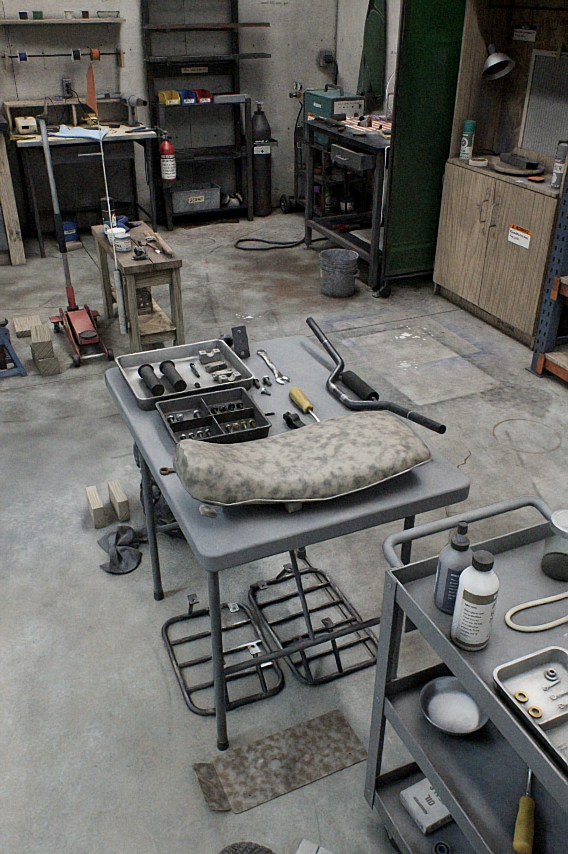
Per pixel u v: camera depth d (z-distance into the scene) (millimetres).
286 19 5667
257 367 2076
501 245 3948
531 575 1356
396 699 1476
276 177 6224
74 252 5311
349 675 2096
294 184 5990
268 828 1717
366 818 1739
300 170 5874
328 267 4485
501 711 1065
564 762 1001
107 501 2787
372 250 4543
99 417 3319
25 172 5433
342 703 2015
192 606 2225
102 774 1832
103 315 4322
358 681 2078
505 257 3938
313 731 1936
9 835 1701
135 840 1692
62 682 2071
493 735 1406
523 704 1113
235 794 1785
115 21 5063
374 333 4118
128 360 2052
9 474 2936
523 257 3814
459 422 3295
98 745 1901
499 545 1396
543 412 3374
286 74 5860
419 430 3235
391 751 1890
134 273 3601
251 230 5792
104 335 4080
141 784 1810
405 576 1327
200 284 4766
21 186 5466
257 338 4055
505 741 1396
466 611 1163
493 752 1376
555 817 1269
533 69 3870
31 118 5037
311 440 1573
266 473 1467
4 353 3620
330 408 1879
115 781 1816
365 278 4874
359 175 5988
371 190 5868
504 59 3837
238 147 5924
